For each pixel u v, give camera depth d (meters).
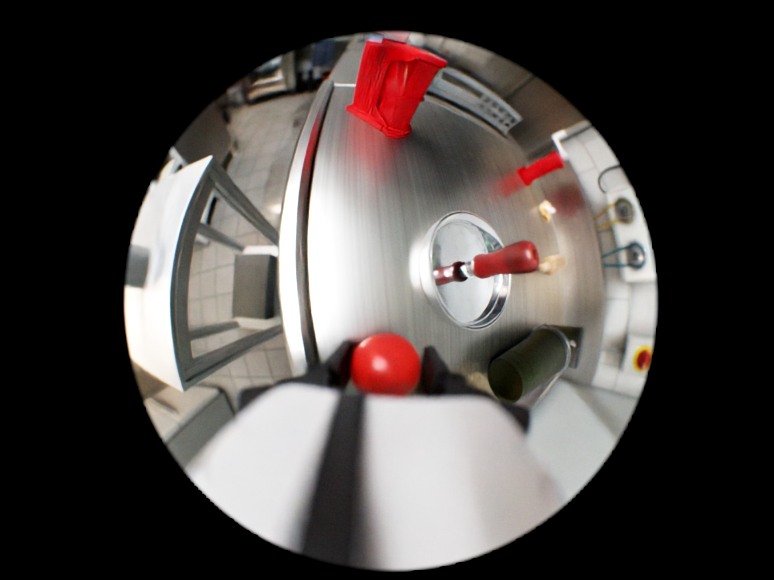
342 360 0.097
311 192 0.126
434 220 0.165
